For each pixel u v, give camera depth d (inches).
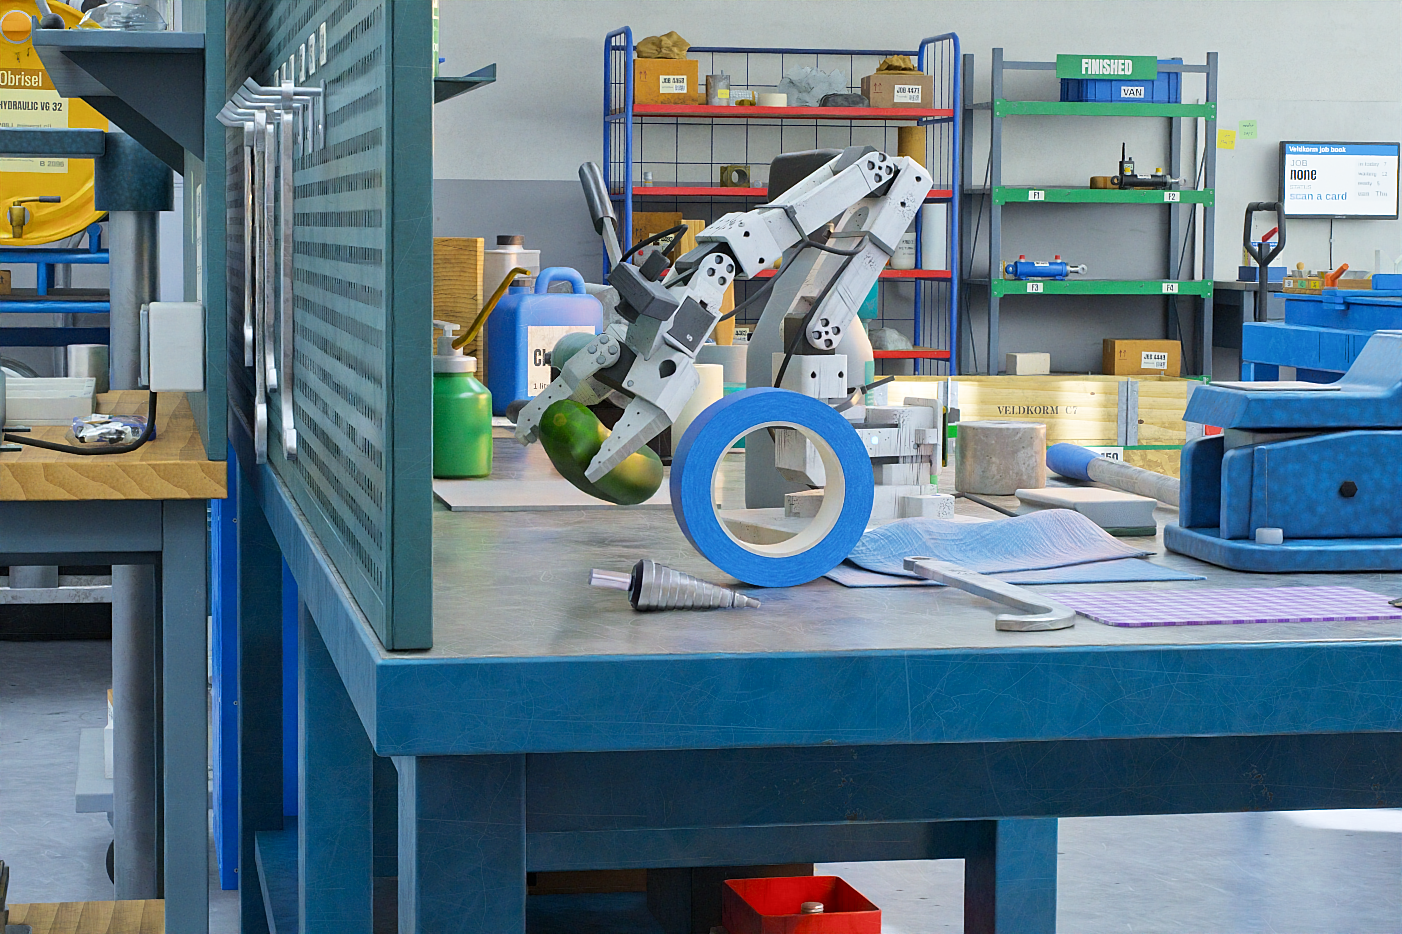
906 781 67.64
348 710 105.79
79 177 281.52
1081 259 478.87
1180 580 73.72
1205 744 68.86
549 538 82.51
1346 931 192.31
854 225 81.79
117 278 167.10
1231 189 481.20
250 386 126.75
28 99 280.13
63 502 109.07
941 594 70.53
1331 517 76.83
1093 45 476.57
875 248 80.35
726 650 60.94
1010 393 401.57
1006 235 476.34
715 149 466.84
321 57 78.20
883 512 81.25
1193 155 480.94
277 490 98.85
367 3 63.81
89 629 322.75
